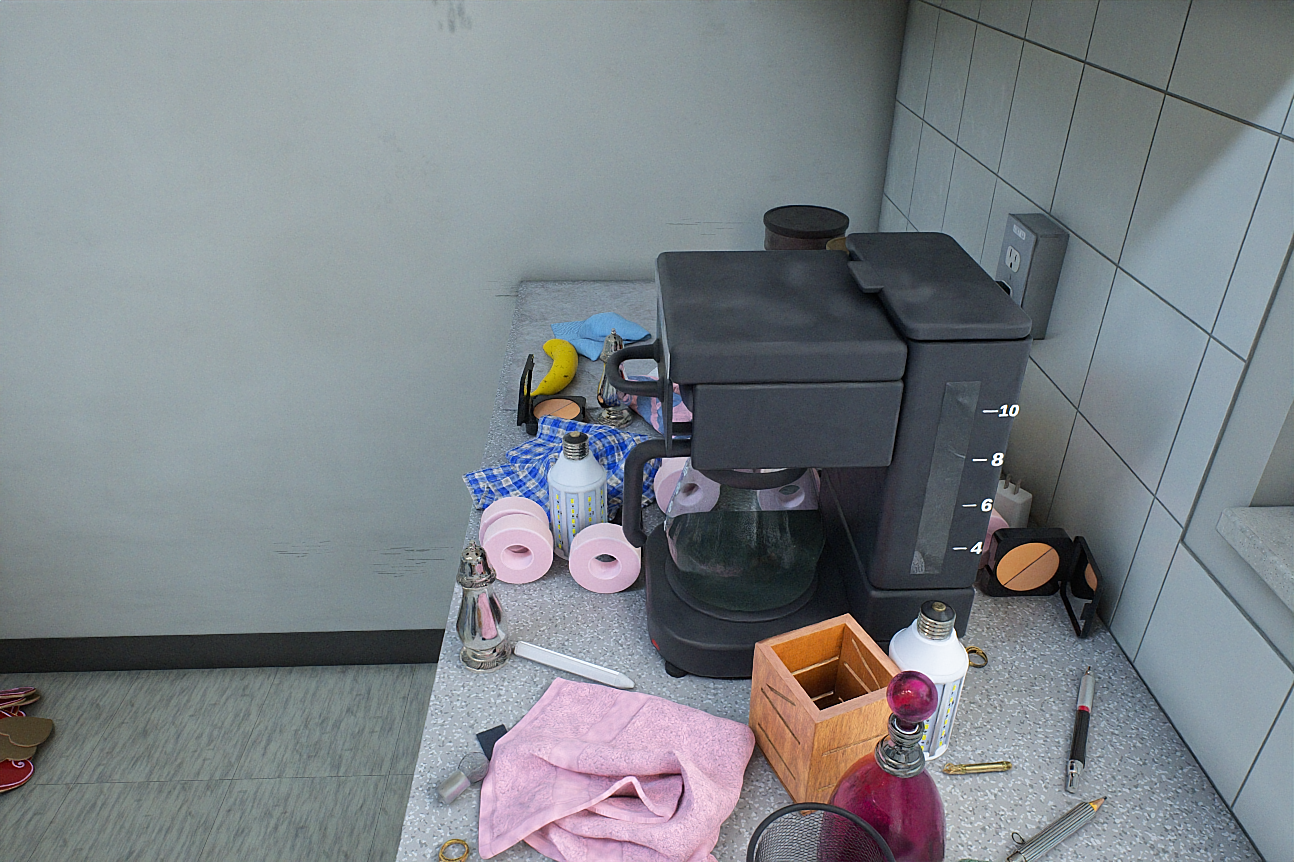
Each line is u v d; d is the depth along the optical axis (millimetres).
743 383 655
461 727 762
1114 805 698
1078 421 911
